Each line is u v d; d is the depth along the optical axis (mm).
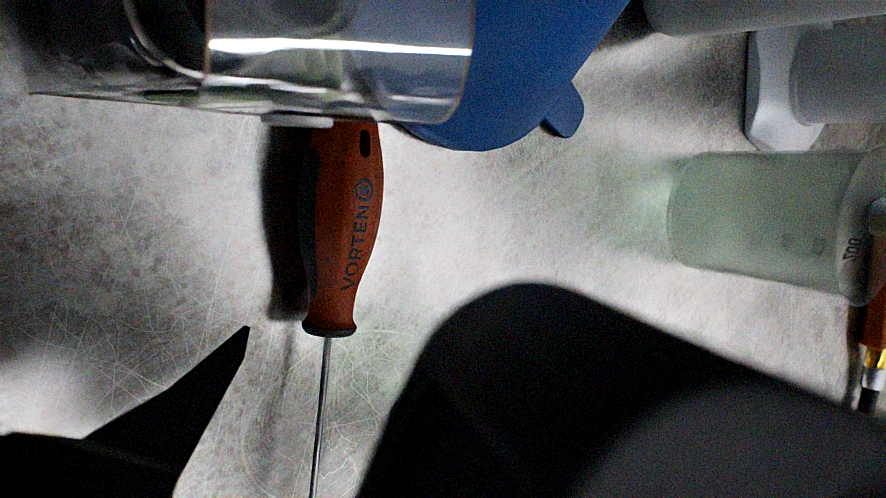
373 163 226
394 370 275
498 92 246
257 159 227
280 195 234
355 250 226
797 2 286
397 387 278
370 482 52
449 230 284
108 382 208
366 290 262
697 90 382
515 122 269
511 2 222
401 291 272
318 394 255
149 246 210
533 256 318
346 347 259
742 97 412
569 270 335
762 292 462
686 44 369
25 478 91
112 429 121
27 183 189
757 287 457
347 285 230
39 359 196
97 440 117
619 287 363
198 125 214
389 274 267
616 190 350
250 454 241
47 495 93
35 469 92
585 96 325
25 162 188
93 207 199
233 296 229
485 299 52
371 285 263
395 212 265
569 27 227
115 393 210
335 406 260
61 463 94
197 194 217
